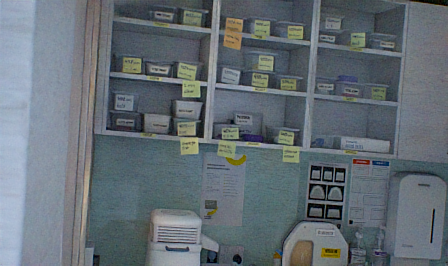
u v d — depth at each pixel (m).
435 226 2.853
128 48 2.598
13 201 0.403
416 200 2.824
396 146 2.573
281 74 2.754
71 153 0.923
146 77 2.327
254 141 2.459
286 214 2.798
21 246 0.408
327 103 2.810
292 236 2.342
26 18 0.399
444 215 2.978
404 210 2.814
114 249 2.634
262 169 2.762
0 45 0.396
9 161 0.401
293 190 2.800
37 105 0.446
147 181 2.650
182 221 2.156
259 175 2.760
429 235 2.849
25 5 0.398
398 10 2.610
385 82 2.691
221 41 2.622
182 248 2.125
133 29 2.495
